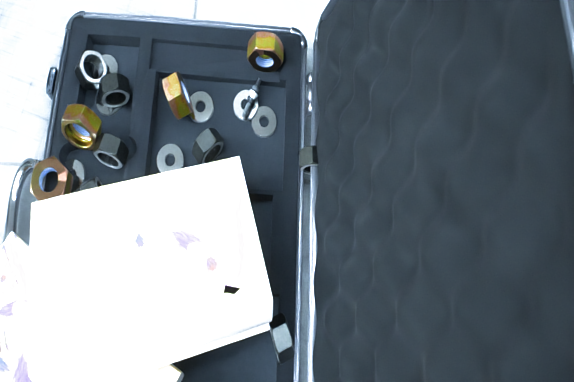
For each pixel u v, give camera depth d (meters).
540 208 0.201
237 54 0.478
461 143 0.259
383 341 0.303
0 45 0.506
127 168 0.435
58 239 0.356
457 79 0.255
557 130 0.189
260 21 0.531
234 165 0.413
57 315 0.325
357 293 0.342
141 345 0.324
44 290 0.333
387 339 0.300
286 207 0.435
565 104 0.185
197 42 0.472
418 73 0.295
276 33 0.480
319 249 0.411
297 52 0.476
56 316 0.324
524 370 0.191
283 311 0.411
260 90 0.478
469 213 0.240
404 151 0.309
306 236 0.473
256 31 0.479
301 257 0.422
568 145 0.183
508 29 0.221
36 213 0.366
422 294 0.270
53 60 0.504
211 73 0.471
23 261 0.376
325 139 0.427
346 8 0.416
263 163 0.459
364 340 0.325
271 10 0.535
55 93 0.448
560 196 0.189
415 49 0.294
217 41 0.473
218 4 0.533
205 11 0.530
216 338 0.354
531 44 0.208
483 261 0.228
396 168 0.314
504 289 0.216
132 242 0.362
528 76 0.215
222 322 0.343
